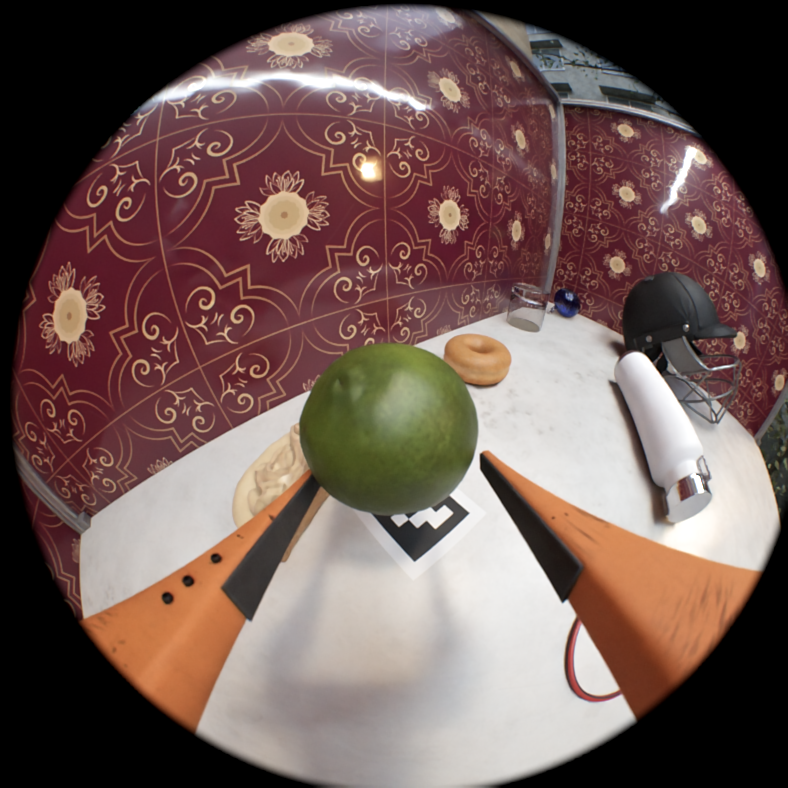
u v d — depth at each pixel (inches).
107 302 2.80
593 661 2.04
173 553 4.22
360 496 2.65
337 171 6.22
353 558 5.48
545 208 16.91
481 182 10.68
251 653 2.68
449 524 6.30
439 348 14.54
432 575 5.13
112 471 4.44
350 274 9.57
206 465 7.38
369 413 2.47
